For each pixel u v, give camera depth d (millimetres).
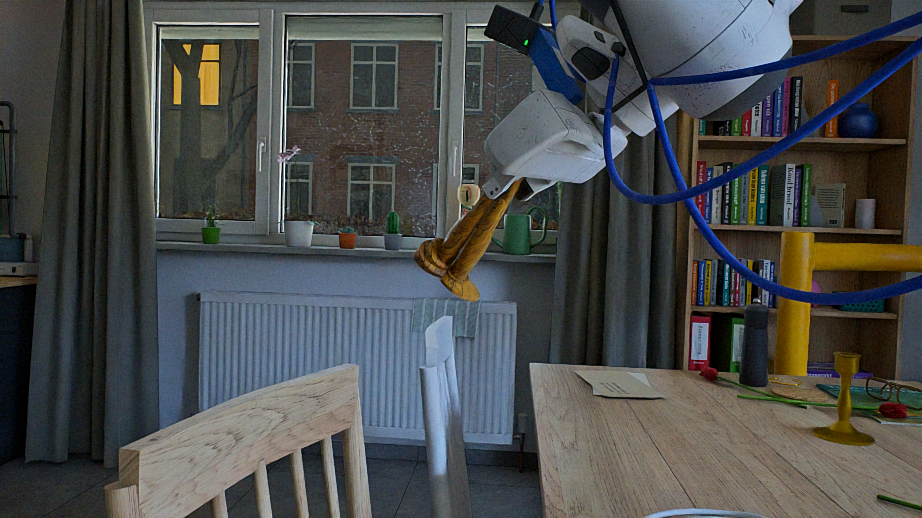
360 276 3091
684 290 2685
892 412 1166
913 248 1979
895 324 2604
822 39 2575
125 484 531
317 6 3162
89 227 2915
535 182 741
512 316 2925
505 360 2934
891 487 855
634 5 490
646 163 2645
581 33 599
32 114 3205
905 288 323
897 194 2621
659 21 490
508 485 2832
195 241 3254
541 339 3028
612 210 2619
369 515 875
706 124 2898
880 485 861
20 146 3216
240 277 3142
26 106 3206
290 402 754
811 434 1075
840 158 2854
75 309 2972
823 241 2872
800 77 2621
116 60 2810
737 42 486
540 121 593
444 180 3137
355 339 2995
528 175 653
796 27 2772
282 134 3222
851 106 2747
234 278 3144
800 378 1502
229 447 654
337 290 3103
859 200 2722
